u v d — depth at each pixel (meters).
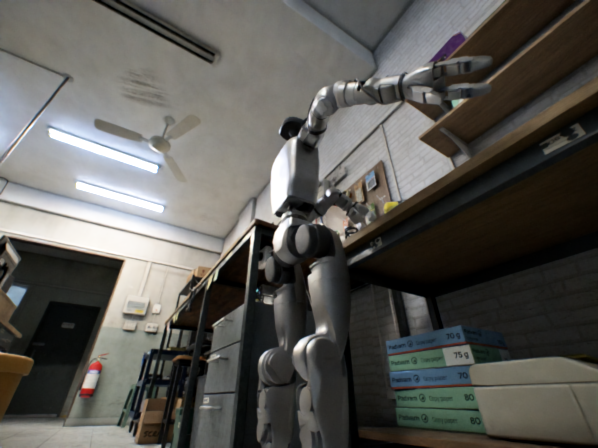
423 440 0.629
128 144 3.459
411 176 1.687
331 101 0.787
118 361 3.813
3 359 0.865
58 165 3.771
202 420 1.114
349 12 2.278
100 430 2.907
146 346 4.059
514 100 1.198
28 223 4.003
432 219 0.738
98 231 4.432
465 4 1.708
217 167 3.796
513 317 1.042
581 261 0.925
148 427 2.044
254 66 2.648
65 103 2.983
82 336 5.886
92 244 4.304
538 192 0.713
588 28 0.966
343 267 0.732
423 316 1.358
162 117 3.128
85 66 2.652
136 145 3.472
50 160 3.693
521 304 1.032
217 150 3.538
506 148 0.591
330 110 0.806
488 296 1.135
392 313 1.435
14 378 0.912
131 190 4.216
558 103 0.527
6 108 3.036
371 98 0.711
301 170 0.943
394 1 2.215
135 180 4.024
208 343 2.955
